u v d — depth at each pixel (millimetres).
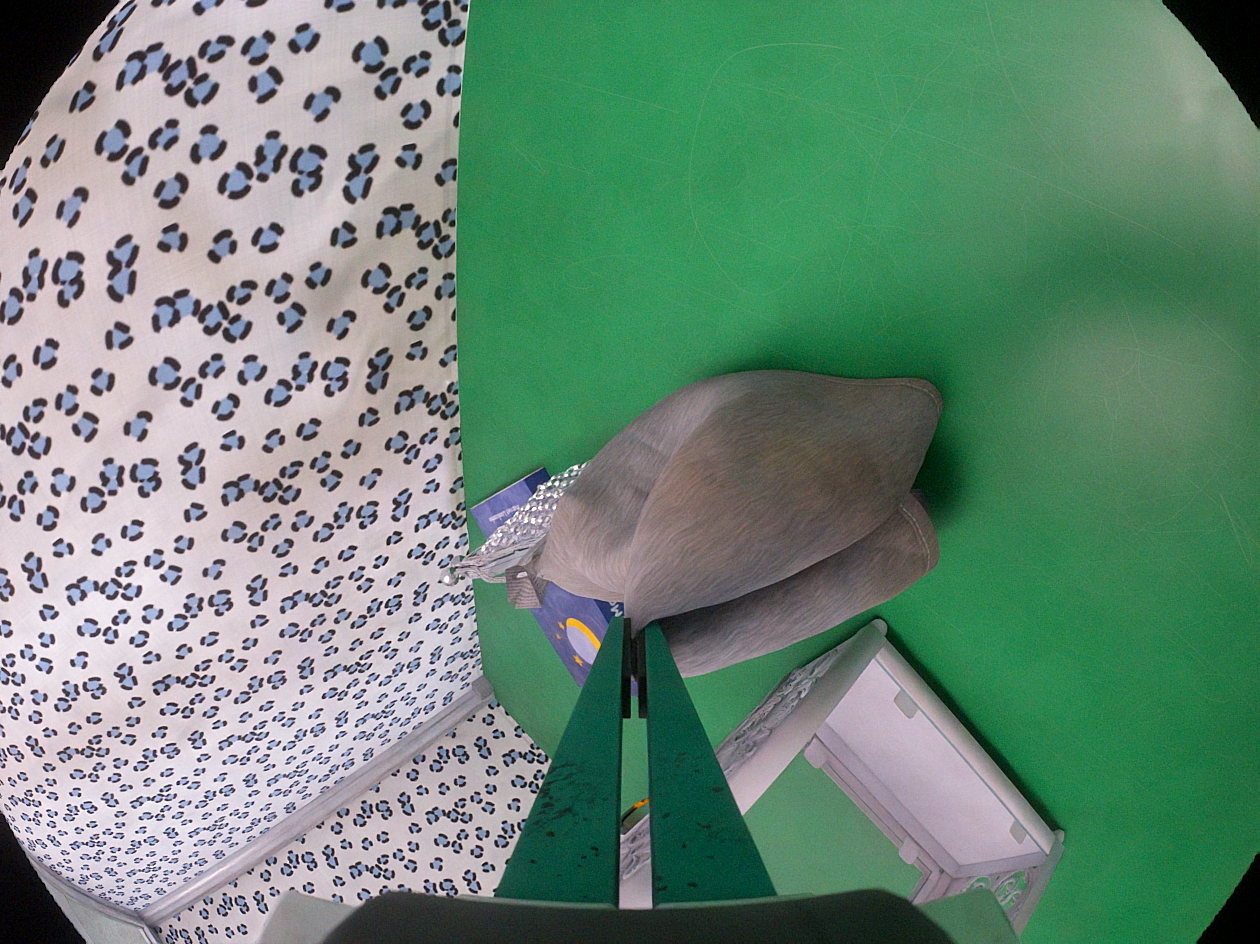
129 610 366
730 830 86
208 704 501
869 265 223
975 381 213
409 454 539
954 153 174
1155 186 124
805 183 223
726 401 210
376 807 844
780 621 185
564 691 721
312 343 386
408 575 654
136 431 304
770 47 198
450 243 423
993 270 187
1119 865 233
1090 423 184
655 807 93
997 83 147
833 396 231
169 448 334
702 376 319
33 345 204
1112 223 144
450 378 518
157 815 505
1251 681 148
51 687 310
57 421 245
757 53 203
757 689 422
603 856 81
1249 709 149
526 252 373
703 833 86
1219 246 114
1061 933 289
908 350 229
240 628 488
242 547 440
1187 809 187
